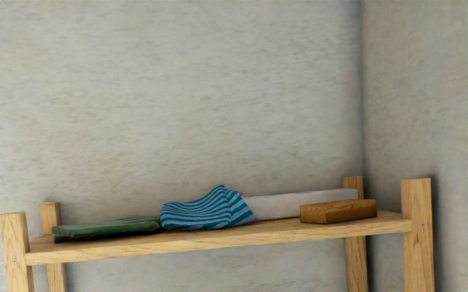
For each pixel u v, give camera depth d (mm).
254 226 907
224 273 1128
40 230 1096
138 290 1121
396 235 992
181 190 1104
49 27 1056
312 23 1083
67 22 1057
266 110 1096
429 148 852
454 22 767
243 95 1090
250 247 1125
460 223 785
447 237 822
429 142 851
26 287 806
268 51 1084
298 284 1139
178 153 1095
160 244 811
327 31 1087
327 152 1113
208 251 1121
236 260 1126
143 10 1062
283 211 981
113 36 1064
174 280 1123
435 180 842
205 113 1090
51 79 1066
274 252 1129
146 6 1062
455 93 774
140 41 1068
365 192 1118
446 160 807
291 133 1104
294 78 1093
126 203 1100
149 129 1087
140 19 1064
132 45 1068
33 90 1066
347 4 1083
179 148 1094
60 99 1071
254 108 1094
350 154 1116
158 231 926
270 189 1114
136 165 1093
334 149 1113
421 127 872
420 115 872
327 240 1133
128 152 1089
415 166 900
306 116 1102
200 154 1098
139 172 1095
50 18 1054
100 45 1064
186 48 1074
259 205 976
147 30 1066
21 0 1048
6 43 1055
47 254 803
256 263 1129
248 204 975
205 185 1106
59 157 1083
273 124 1100
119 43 1066
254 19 1076
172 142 1092
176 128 1090
